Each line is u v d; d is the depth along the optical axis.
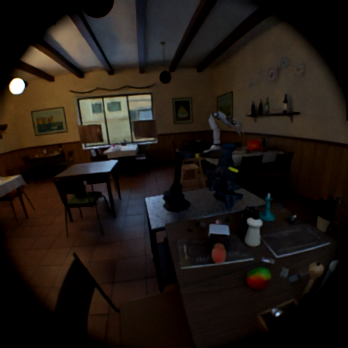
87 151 5.242
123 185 3.907
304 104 2.275
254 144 2.915
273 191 3.025
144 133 5.356
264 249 0.715
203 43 3.450
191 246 0.771
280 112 2.787
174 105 5.324
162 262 1.355
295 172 2.623
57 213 2.714
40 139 4.878
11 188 2.175
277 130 2.924
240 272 0.613
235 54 3.850
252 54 3.239
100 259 1.690
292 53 2.273
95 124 5.028
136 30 2.741
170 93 5.220
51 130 4.866
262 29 2.748
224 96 4.722
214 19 2.507
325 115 1.963
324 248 0.652
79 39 2.738
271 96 2.941
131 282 1.407
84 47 3.098
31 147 4.865
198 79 5.246
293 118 2.527
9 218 2.533
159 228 1.047
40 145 4.923
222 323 0.436
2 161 3.924
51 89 4.573
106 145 5.453
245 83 3.670
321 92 1.952
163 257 1.409
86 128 5.005
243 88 3.779
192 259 0.693
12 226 2.288
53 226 2.320
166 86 5.144
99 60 3.567
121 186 3.850
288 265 0.609
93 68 4.399
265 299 0.490
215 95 5.327
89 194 2.266
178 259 0.709
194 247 0.763
